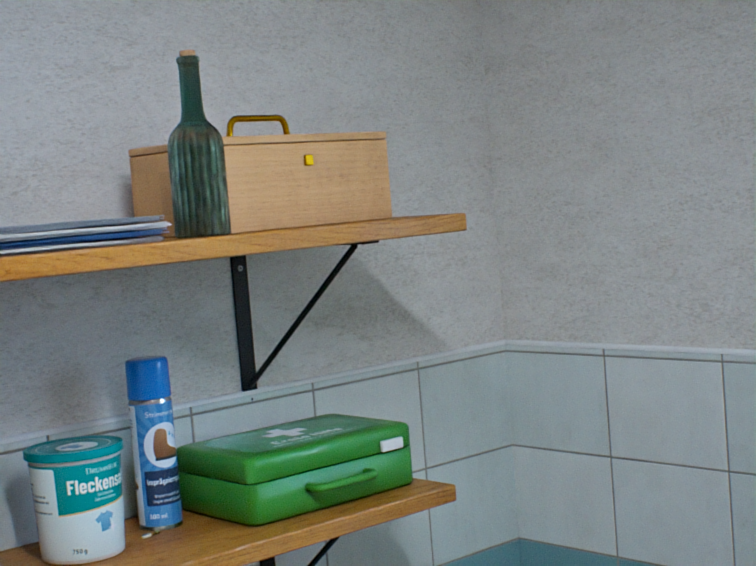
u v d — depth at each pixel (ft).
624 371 6.164
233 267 5.597
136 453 4.988
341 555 5.991
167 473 4.987
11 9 4.933
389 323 6.215
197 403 5.466
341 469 5.170
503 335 6.744
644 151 5.968
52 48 5.045
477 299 6.616
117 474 4.675
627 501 6.233
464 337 6.553
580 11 6.156
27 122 4.976
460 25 6.534
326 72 5.957
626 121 6.025
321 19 5.938
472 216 6.592
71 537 4.573
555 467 6.553
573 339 6.402
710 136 5.698
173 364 5.411
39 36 5.009
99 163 5.181
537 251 6.515
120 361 5.245
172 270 5.408
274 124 5.760
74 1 5.108
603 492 6.338
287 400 5.784
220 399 5.543
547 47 6.328
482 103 6.640
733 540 5.814
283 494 4.984
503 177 6.633
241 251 4.436
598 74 6.116
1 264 3.857
